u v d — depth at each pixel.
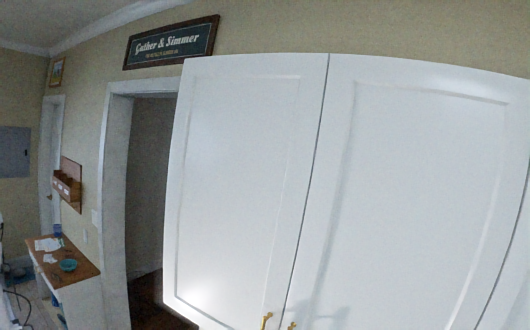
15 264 1.947
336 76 0.441
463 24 0.568
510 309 0.299
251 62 0.520
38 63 1.948
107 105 1.333
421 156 0.388
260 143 0.524
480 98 0.332
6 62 1.623
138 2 1.139
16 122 1.872
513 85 0.301
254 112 0.528
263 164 0.522
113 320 1.516
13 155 1.874
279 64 0.491
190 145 0.612
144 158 2.583
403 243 0.404
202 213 0.601
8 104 1.752
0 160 1.747
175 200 0.632
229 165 0.560
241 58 0.531
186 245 0.633
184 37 1.036
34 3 1.001
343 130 0.440
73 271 1.385
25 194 2.070
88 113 1.495
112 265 1.503
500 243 0.318
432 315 0.374
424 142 0.385
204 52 0.982
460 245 0.358
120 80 1.292
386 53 0.684
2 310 0.613
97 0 1.093
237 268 0.561
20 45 1.685
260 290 0.536
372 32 0.697
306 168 0.474
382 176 0.420
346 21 0.731
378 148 0.421
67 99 1.714
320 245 0.465
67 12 1.198
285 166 0.501
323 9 0.762
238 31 0.915
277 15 0.839
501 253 0.316
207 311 0.614
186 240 0.632
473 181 0.348
